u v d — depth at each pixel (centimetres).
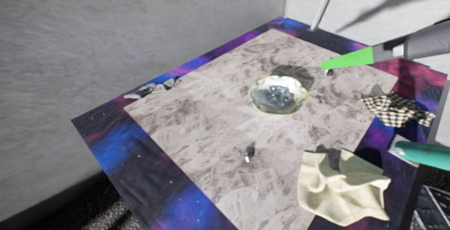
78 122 42.7
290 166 36.4
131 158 37.0
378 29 66.8
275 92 47.8
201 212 30.9
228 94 49.5
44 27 31.0
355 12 66.4
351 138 40.9
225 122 43.3
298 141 40.2
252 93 42.9
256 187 33.6
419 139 41.2
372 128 43.0
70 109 47.7
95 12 34.6
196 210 31.1
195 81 52.8
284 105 45.5
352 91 51.1
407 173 35.9
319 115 45.2
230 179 34.5
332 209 30.9
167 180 34.3
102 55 42.3
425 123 43.7
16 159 48.1
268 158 37.4
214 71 56.0
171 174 35.0
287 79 46.9
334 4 69.0
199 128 42.0
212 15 57.7
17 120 40.2
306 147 39.3
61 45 34.9
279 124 43.2
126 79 53.3
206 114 44.8
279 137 40.8
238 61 59.7
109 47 42.0
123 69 49.7
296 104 43.0
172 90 50.2
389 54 9.9
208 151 38.3
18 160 48.8
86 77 43.8
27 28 29.6
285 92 46.4
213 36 66.7
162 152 38.0
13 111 38.1
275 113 39.1
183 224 29.7
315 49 65.3
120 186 33.4
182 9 47.9
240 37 70.3
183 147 38.8
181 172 35.3
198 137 40.5
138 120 43.3
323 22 82.1
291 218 30.4
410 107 43.6
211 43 69.2
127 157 37.2
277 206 31.6
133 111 45.0
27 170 53.9
